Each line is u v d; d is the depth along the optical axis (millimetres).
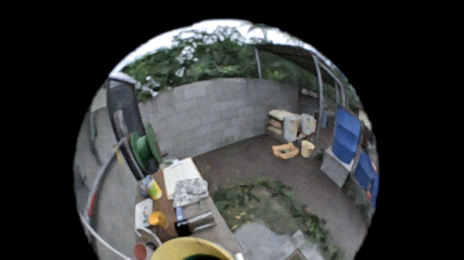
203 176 2005
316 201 1323
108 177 364
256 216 1361
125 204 470
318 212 1190
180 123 1962
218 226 466
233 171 2012
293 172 1821
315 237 950
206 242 221
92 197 149
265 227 1233
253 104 2379
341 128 1023
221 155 2409
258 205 1472
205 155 2483
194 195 590
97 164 270
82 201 99
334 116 3775
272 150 2278
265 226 1243
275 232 1160
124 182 541
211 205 549
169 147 2116
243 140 2794
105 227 213
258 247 1067
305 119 2380
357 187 908
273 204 1447
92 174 218
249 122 2626
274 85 2239
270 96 2409
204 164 2248
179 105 1750
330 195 1317
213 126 2309
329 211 1134
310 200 1363
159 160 952
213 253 260
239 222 1334
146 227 464
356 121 625
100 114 250
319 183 1543
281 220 1257
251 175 1893
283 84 2298
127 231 373
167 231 454
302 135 2576
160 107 1595
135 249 285
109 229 236
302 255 852
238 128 2595
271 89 2289
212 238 427
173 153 2227
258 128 2841
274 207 1411
